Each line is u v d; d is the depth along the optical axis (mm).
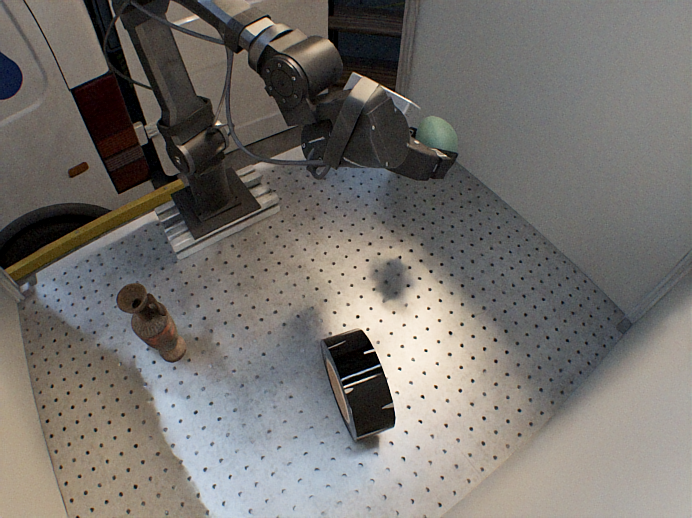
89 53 1186
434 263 695
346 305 650
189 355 584
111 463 478
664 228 509
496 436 523
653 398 212
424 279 675
